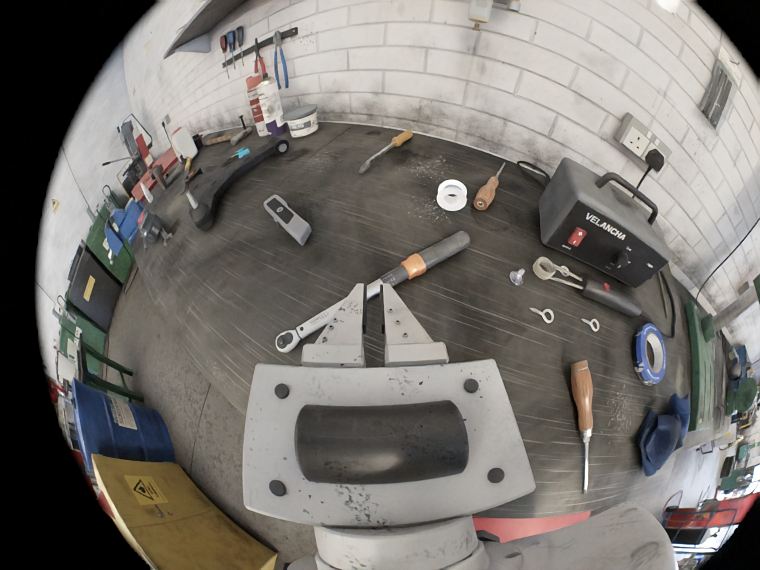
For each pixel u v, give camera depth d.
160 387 0.692
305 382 0.075
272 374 0.073
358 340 0.106
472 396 0.083
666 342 0.310
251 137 0.523
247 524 0.458
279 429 0.058
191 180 0.358
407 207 0.383
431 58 0.351
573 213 0.283
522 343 0.289
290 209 0.338
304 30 0.269
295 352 0.253
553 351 0.287
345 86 0.458
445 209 0.389
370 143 0.484
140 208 0.295
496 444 0.068
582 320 0.313
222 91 0.428
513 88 0.361
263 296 0.281
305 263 0.313
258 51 0.291
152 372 0.709
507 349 0.284
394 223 0.362
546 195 0.373
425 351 0.106
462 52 0.319
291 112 0.448
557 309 0.319
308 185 0.395
